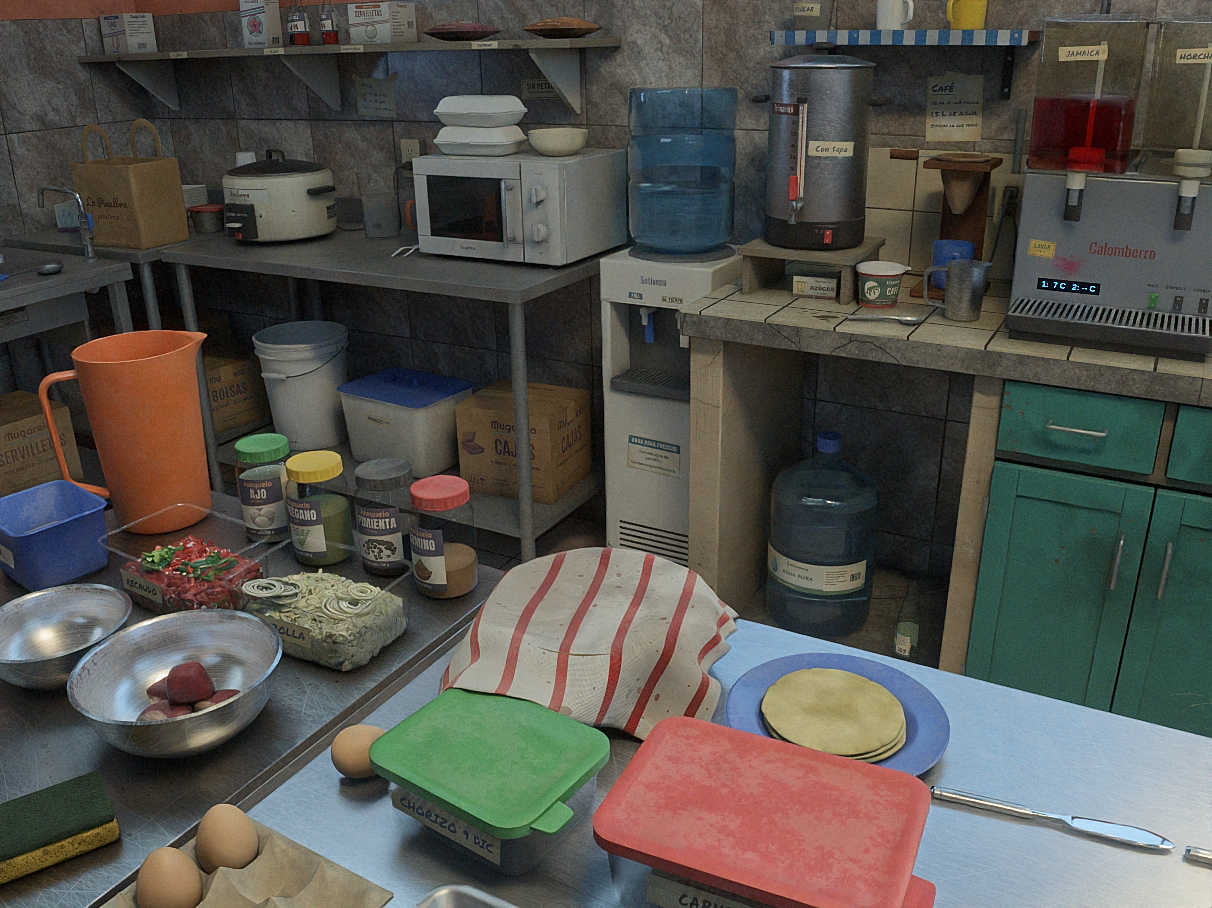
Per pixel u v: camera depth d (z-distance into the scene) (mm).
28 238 3308
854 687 906
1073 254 2014
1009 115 2350
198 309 3983
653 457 2705
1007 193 2298
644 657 865
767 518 2748
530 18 2865
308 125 3394
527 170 2567
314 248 2993
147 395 1227
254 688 877
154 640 971
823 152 2182
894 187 2520
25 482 3029
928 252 2533
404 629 1084
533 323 3217
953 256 2267
